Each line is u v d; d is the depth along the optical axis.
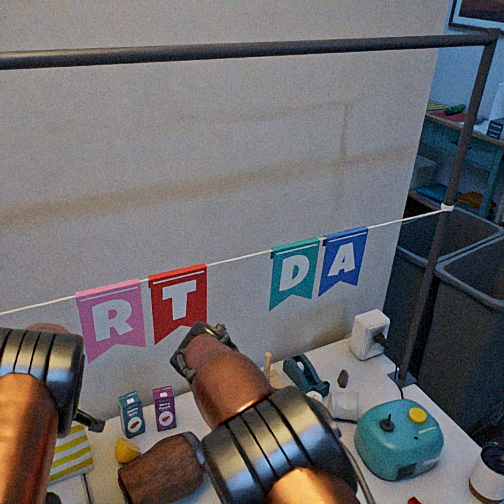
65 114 0.893
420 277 1.798
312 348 1.563
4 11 0.779
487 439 2.151
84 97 0.894
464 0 3.519
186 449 1.056
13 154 0.886
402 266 1.843
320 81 1.104
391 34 1.129
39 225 0.970
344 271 1.062
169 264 1.156
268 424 0.351
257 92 1.046
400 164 1.345
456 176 1.091
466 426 1.939
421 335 1.987
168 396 1.191
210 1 0.913
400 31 1.137
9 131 0.865
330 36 1.061
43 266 1.015
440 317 1.765
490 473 1.060
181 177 1.061
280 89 1.068
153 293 0.856
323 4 1.018
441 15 1.168
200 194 1.103
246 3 0.945
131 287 0.828
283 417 0.355
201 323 0.647
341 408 1.257
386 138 1.276
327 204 1.293
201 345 0.549
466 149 1.059
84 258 1.049
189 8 0.902
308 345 1.546
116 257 1.083
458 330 1.709
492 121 3.111
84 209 0.996
